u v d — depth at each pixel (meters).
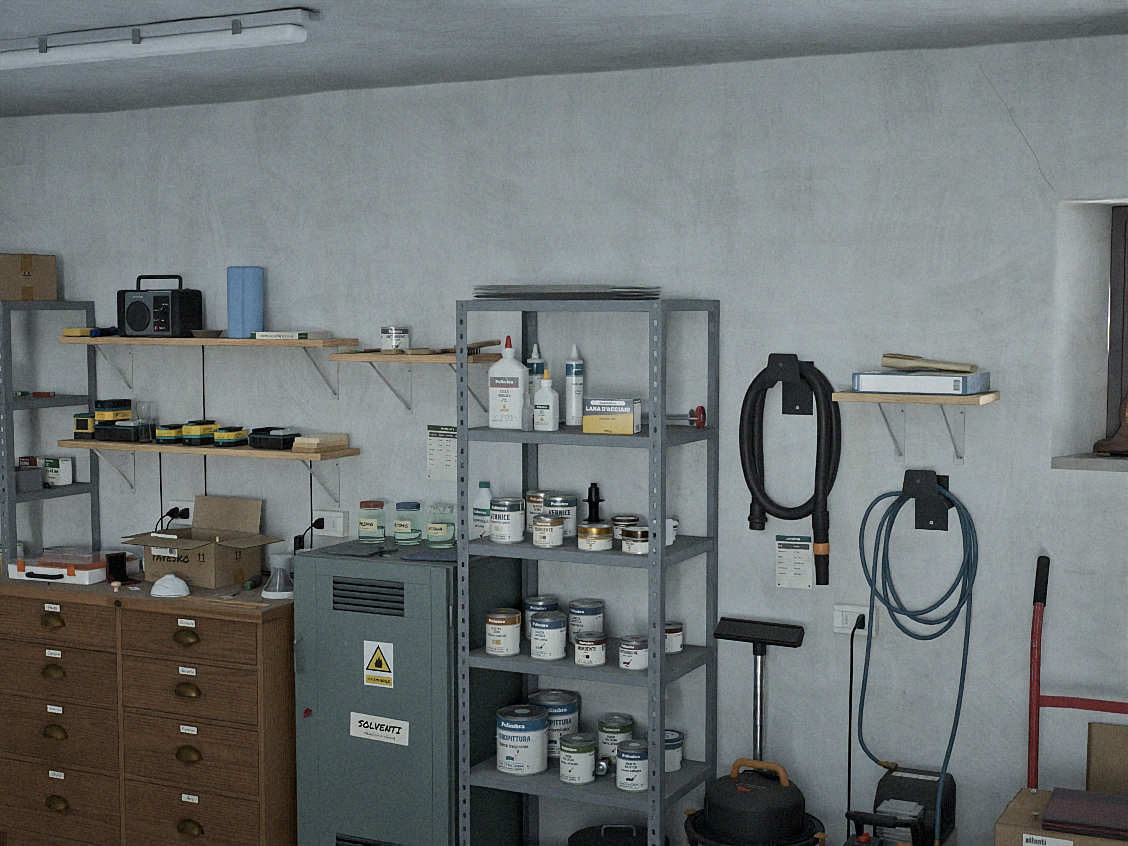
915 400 4.008
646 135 4.579
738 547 4.542
